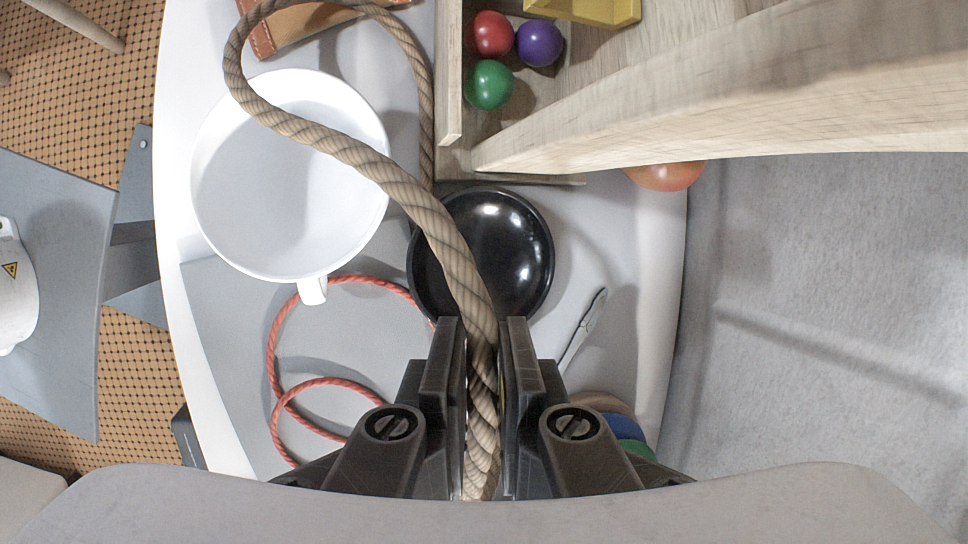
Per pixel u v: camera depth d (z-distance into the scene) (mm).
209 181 149
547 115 118
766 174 213
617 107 82
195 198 138
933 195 106
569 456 53
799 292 195
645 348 299
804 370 190
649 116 73
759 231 224
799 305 195
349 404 231
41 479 610
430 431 67
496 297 239
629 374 299
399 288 223
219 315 198
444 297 228
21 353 265
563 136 109
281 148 189
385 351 232
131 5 621
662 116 69
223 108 136
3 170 226
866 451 140
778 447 204
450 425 70
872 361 144
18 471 577
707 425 274
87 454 776
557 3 136
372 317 226
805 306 191
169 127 172
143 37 660
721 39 50
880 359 139
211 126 137
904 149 52
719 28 50
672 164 202
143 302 786
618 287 279
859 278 154
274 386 210
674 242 288
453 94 172
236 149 163
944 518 86
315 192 202
